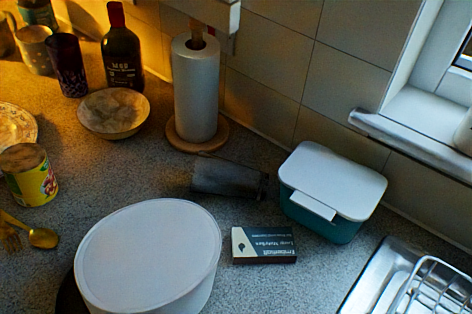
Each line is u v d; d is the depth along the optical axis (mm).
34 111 1046
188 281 645
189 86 871
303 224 857
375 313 758
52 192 867
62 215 851
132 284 641
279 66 888
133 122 1028
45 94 1091
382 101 793
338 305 758
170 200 744
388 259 824
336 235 816
